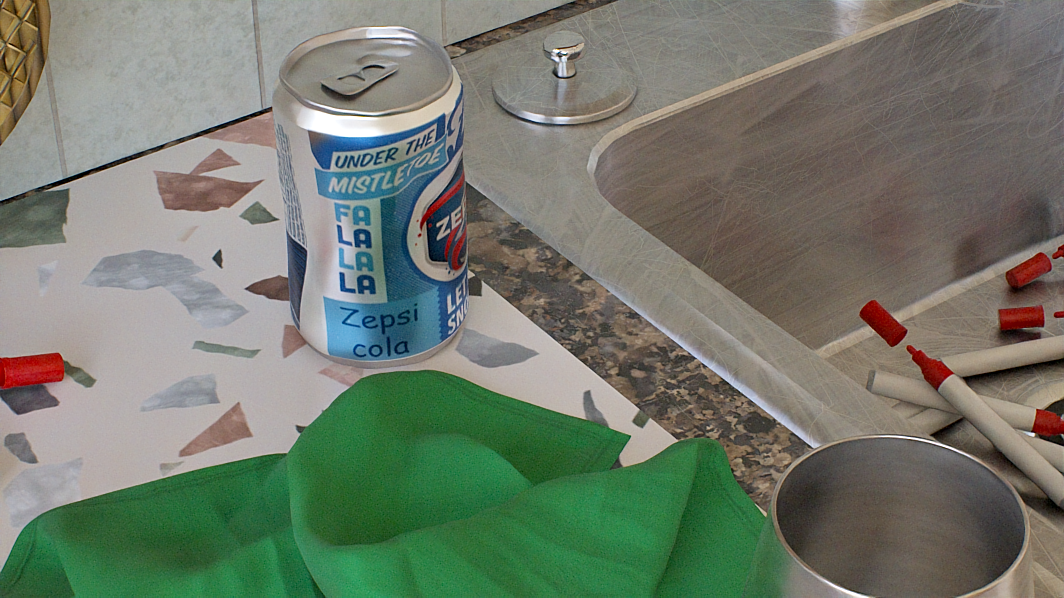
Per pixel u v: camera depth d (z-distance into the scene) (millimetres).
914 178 1089
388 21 989
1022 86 1111
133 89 922
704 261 1020
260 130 956
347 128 746
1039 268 1142
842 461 587
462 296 815
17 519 740
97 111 916
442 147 765
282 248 877
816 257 1069
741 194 1016
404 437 752
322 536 680
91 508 737
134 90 923
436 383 784
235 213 900
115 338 827
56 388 801
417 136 752
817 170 1042
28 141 903
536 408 786
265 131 955
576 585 686
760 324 828
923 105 1070
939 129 1085
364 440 735
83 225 893
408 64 778
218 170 928
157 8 910
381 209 764
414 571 659
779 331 824
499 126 953
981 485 578
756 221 1031
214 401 794
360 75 770
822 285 1081
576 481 723
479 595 668
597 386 799
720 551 721
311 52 786
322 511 697
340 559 659
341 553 660
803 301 1077
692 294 845
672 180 984
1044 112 1132
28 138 902
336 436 728
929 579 614
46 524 718
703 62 1000
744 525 732
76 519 723
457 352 817
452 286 803
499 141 943
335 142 748
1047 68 1118
